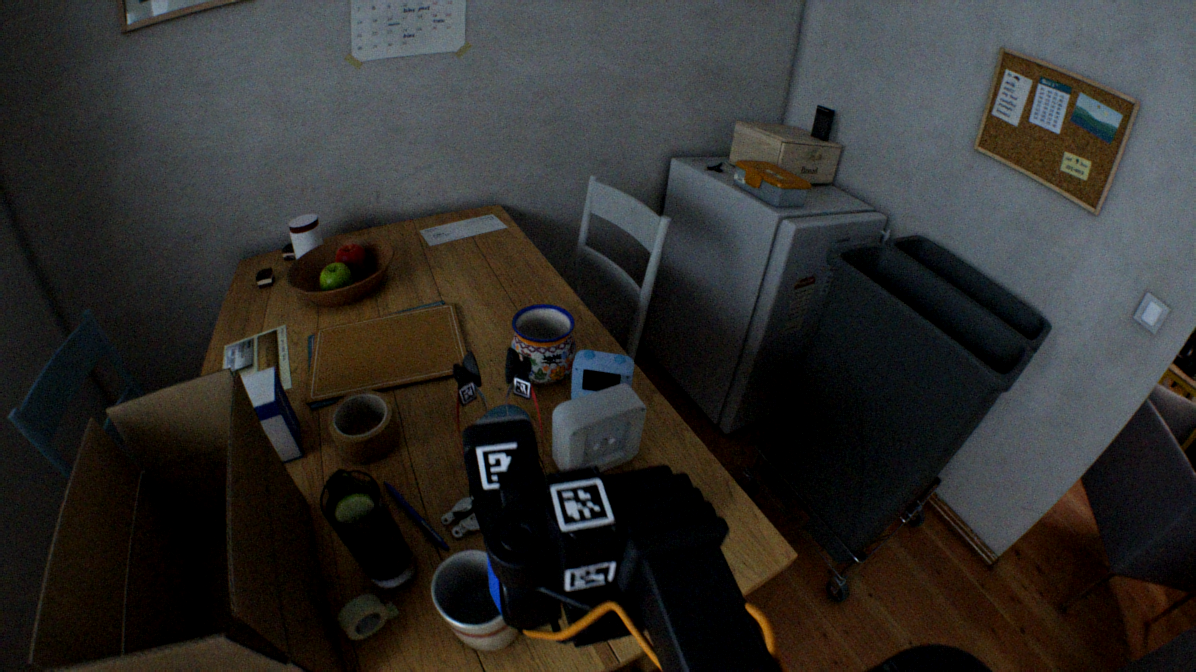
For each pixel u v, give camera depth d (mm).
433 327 813
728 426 1603
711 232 1447
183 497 373
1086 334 845
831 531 1118
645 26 1207
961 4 887
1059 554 1183
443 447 614
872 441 956
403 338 779
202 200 847
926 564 1229
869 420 955
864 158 1421
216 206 880
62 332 693
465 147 1188
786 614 1120
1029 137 865
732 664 182
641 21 1191
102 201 660
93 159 596
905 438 872
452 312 855
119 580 221
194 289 946
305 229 904
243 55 721
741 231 1326
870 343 915
